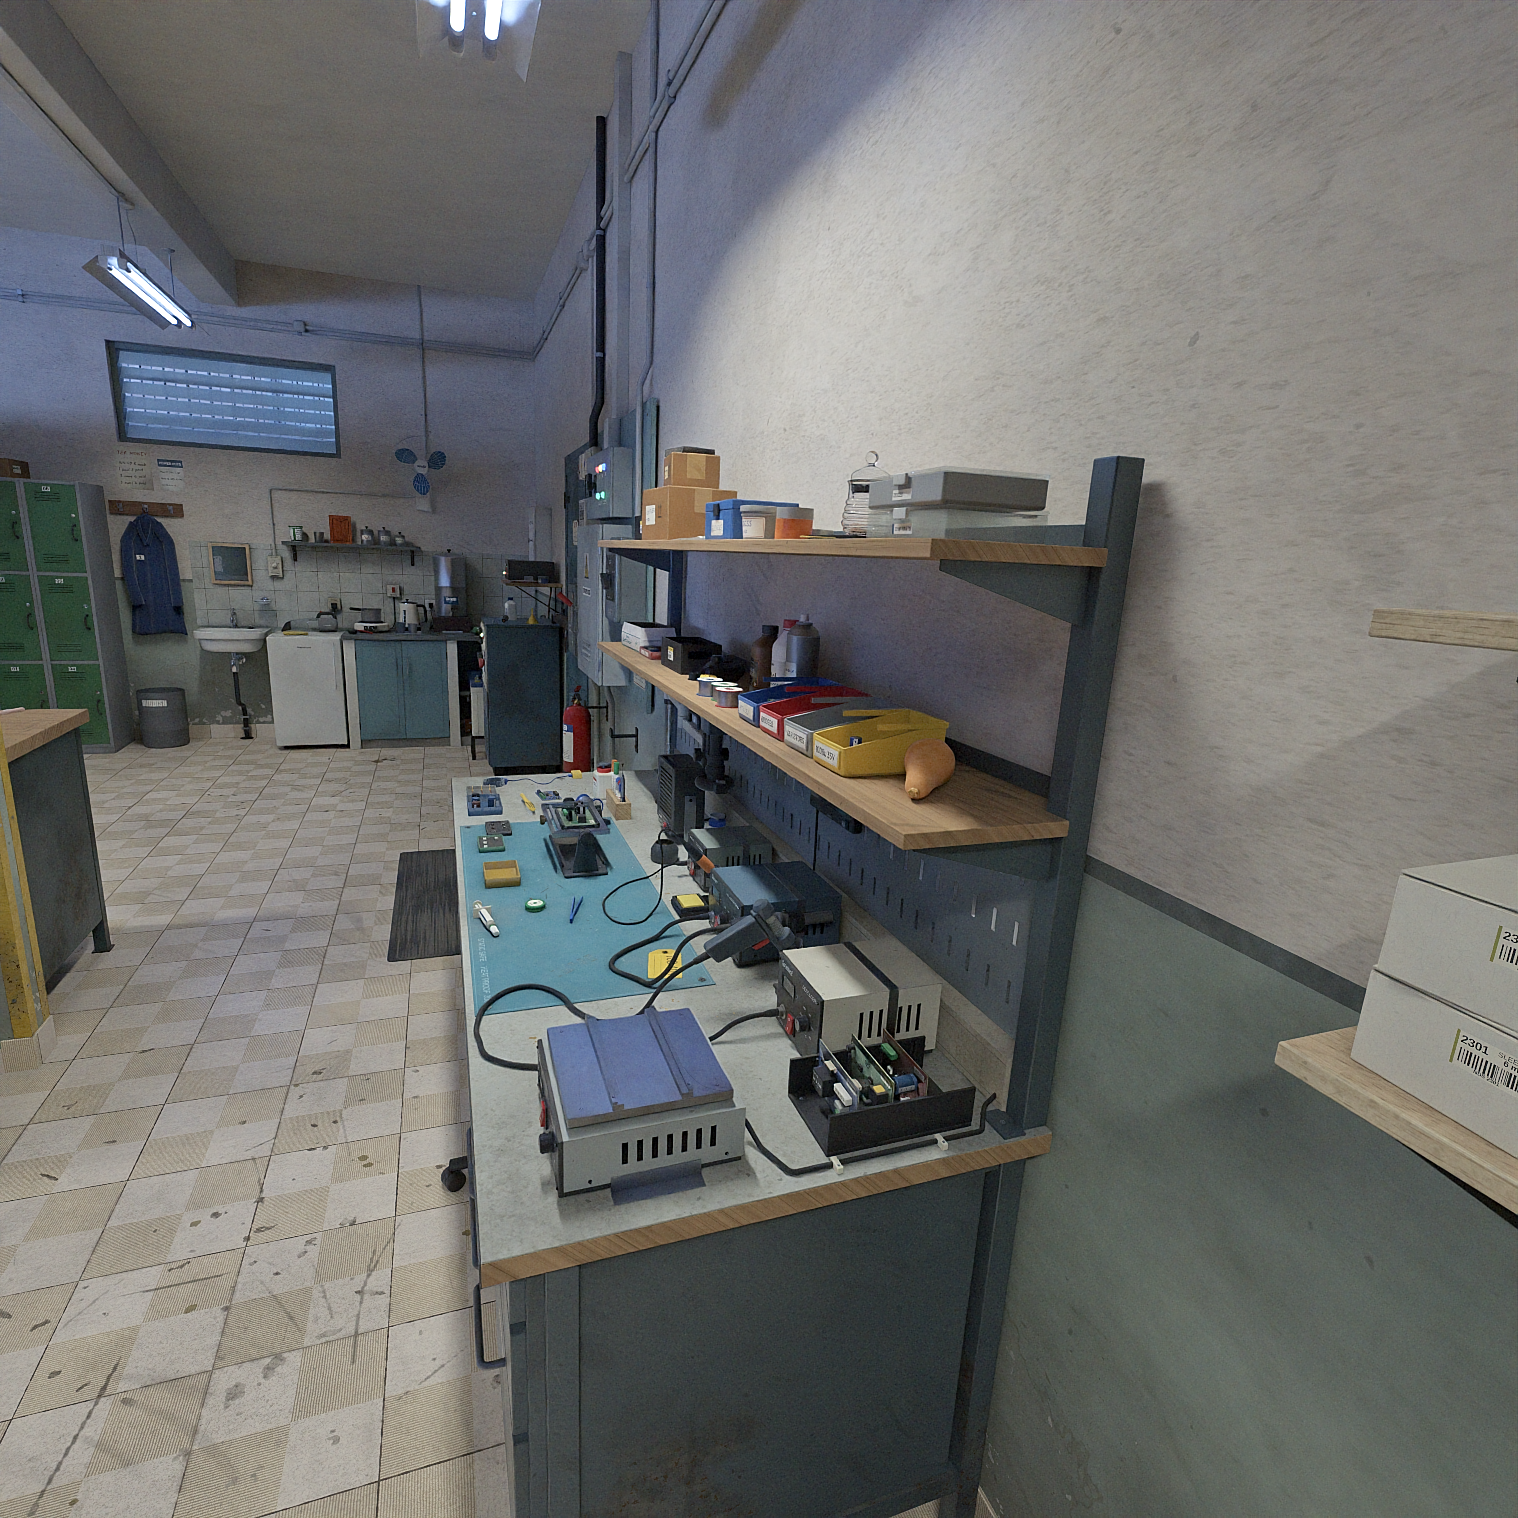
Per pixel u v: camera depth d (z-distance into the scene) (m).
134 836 4.310
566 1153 0.957
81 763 2.973
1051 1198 1.165
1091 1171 1.089
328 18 3.051
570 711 4.441
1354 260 0.736
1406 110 0.693
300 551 6.341
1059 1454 1.170
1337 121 0.745
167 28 3.159
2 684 5.549
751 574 2.186
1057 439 1.095
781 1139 1.096
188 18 3.091
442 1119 2.308
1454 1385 0.696
